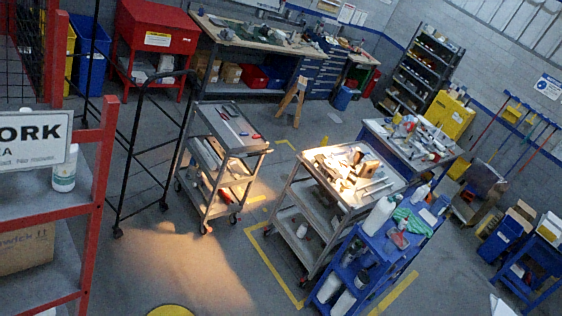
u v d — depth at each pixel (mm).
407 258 3269
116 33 3923
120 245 2654
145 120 3927
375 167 3167
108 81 4160
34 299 1218
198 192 3159
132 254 2644
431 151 4775
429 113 7206
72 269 1351
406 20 7749
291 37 5432
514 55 6427
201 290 2683
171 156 3676
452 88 7024
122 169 3231
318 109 6475
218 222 3286
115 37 3942
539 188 6373
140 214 2949
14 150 836
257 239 3350
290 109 5914
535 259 4600
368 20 7472
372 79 8046
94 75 3671
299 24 6111
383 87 8301
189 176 3214
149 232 2858
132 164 3336
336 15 6648
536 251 4583
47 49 1367
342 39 6388
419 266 4216
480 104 6900
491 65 6699
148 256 2693
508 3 6433
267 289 2969
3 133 797
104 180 1077
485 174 4951
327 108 6718
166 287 2571
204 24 4331
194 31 4007
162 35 3779
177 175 3210
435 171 6834
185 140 3048
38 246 1252
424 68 7562
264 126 5067
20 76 1624
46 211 1006
